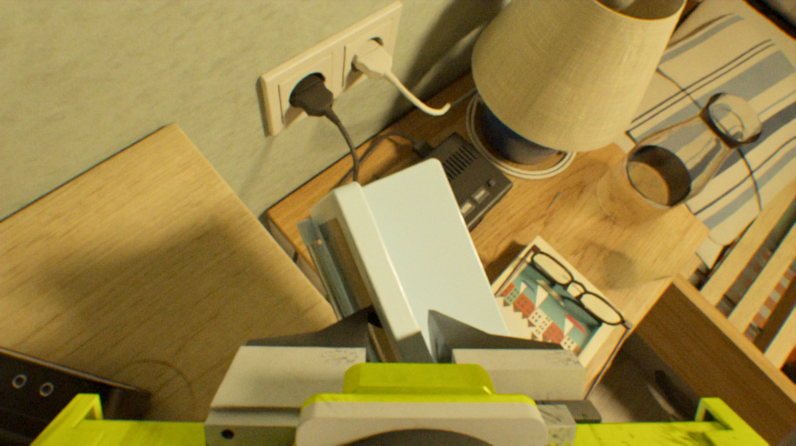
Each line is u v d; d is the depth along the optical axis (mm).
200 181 319
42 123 265
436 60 594
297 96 410
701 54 969
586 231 617
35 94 249
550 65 462
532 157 620
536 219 613
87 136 296
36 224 291
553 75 466
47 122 267
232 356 279
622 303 584
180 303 286
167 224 304
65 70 251
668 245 628
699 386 896
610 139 533
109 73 273
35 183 294
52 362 260
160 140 326
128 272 288
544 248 566
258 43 344
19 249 284
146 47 278
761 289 897
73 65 252
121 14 250
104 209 301
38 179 293
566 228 614
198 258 298
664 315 854
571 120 494
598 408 1047
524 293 540
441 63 612
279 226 558
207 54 317
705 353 830
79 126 286
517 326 523
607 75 451
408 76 572
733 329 772
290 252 603
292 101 433
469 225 533
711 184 850
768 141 906
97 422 121
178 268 294
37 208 295
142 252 295
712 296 879
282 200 571
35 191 299
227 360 277
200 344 279
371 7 409
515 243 594
